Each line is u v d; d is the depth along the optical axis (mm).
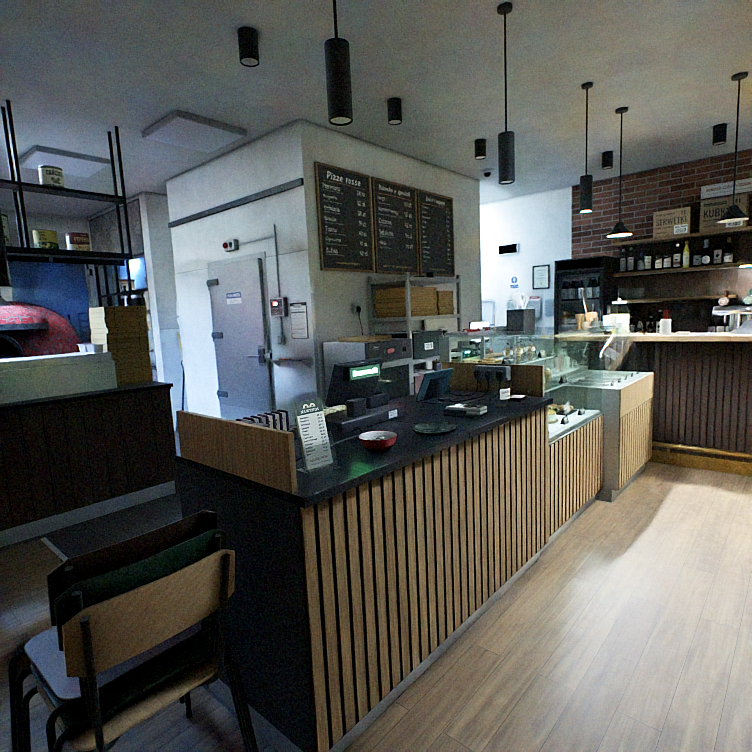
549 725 1629
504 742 1573
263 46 2884
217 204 4904
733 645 1965
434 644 1856
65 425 3389
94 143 4290
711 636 2023
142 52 2889
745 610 2181
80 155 4532
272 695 1536
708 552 2694
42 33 2659
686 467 4075
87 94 3380
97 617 1033
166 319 6192
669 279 5968
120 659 1091
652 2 2630
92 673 1038
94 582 1054
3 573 2817
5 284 3282
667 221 5686
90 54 2886
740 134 4828
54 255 3710
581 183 3652
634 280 6225
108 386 3709
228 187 4741
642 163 5685
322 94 3543
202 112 3756
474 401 2532
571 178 6214
